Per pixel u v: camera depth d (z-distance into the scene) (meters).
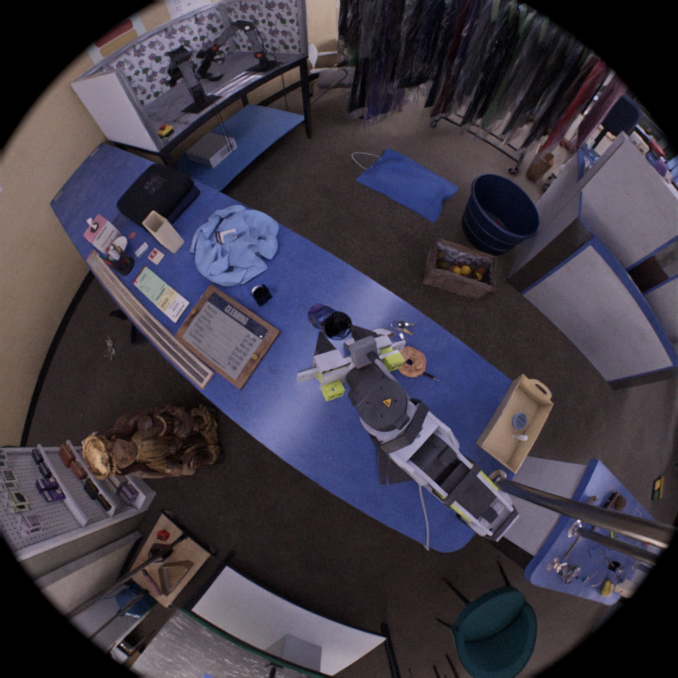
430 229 1.971
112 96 0.641
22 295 1.167
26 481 0.688
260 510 1.576
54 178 0.969
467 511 0.392
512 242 1.662
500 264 1.923
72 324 1.820
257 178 2.072
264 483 1.615
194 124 1.126
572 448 1.629
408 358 0.824
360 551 1.520
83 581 0.762
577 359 1.775
